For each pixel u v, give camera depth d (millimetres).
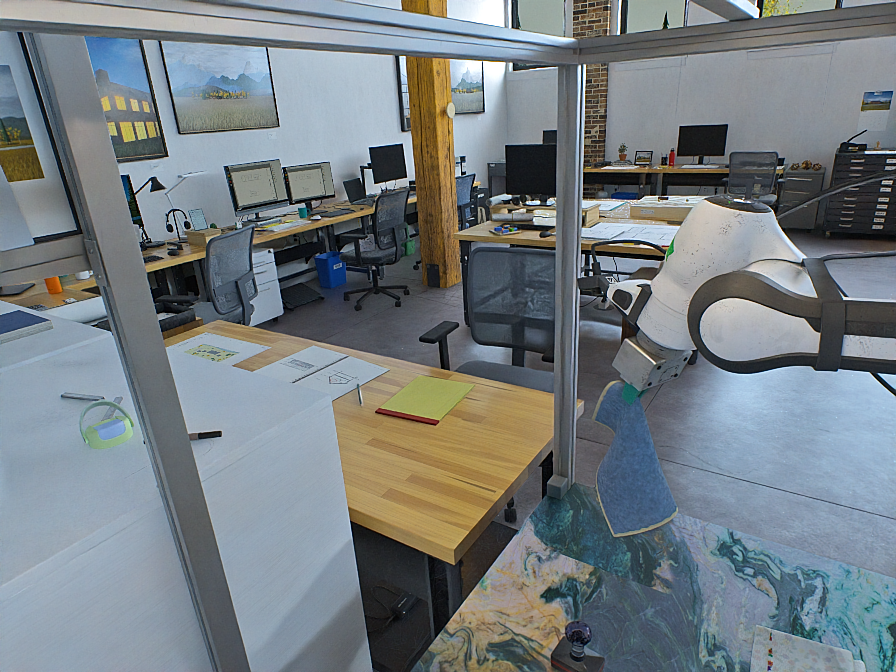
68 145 680
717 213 607
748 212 595
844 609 1015
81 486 916
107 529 826
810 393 3306
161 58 4556
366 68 6462
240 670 1041
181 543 907
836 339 490
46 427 1107
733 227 602
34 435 1081
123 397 1213
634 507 799
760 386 3418
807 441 2857
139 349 789
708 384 3479
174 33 423
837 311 487
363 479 1481
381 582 1909
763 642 959
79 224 735
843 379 3441
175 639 953
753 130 7499
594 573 1126
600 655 930
